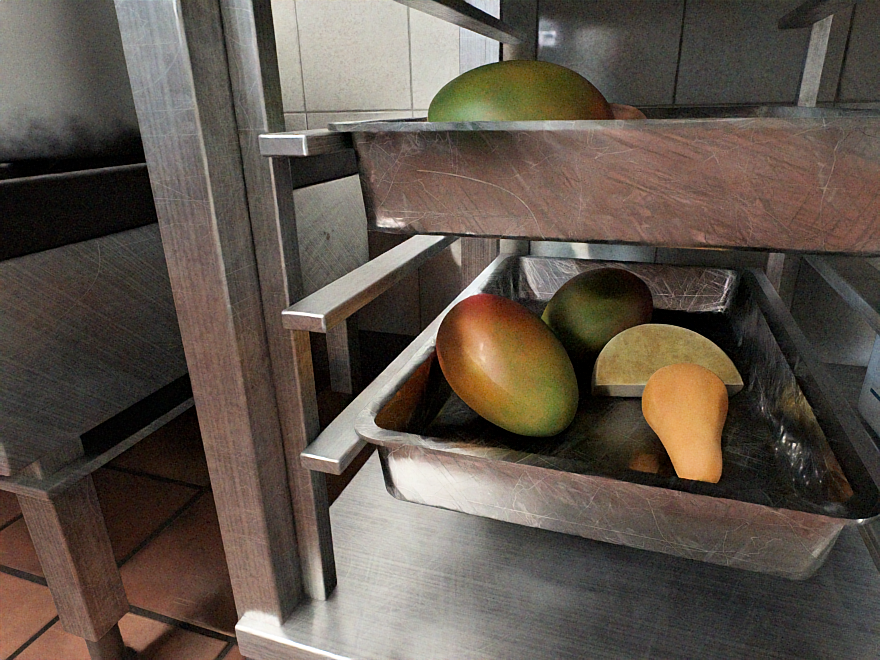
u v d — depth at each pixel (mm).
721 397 461
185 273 333
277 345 368
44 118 548
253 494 381
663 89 833
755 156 273
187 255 327
